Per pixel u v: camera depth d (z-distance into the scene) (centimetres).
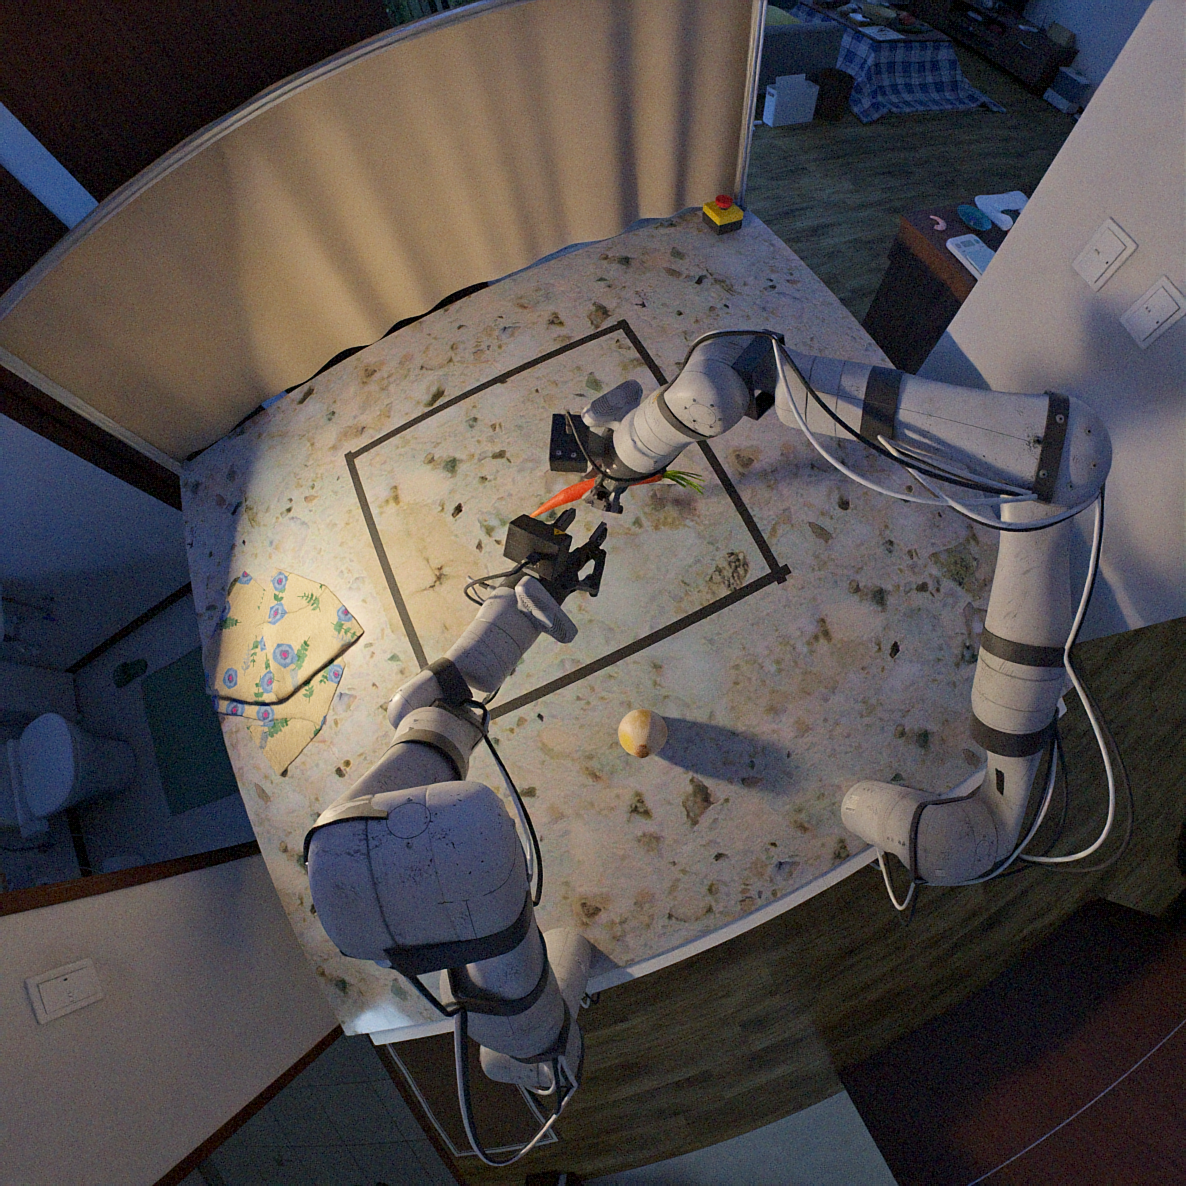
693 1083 120.6
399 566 92.2
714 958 132.8
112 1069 40.9
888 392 36.7
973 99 214.5
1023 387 83.1
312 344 100.8
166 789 167.0
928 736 73.3
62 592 141.6
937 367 106.8
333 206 74.5
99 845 164.8
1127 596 73.4
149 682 179.8
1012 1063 78.5
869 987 121.8
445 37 53.3
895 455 36.7
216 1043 60.0
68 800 129.6
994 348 86.0
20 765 132.8
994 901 121.8
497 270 104.9
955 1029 103.4
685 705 80.4
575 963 62.7
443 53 55.8
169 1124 42.2
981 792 45.8
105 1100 36.9
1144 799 117.9
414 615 89.6
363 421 101.5
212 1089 52.8
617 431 61.5
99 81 39.4
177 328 77.9
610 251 105.5
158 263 64.5
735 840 74.0
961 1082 83.2
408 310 105.3
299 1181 117.0
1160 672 128.0
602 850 76.2
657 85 73.1
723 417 45.7
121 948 55.5
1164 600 64.0
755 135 218.9
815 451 87.9
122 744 170.0
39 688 161.3
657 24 60.5
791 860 71.9
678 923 71.6
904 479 84.5
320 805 83.1
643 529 88.3
